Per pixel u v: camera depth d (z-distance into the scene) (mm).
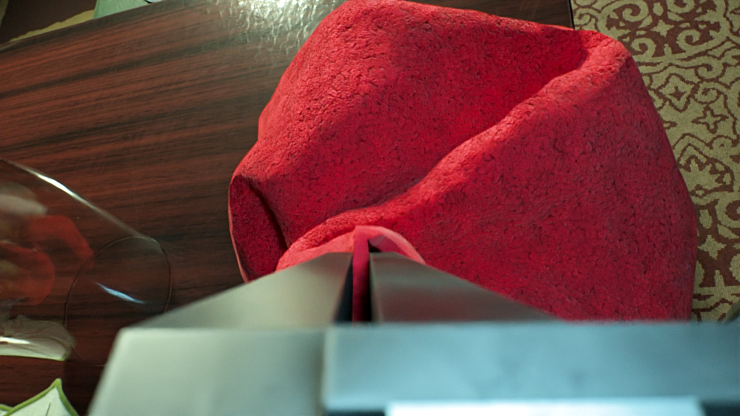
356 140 196
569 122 188
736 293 708
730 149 783
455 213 189
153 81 334
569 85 191
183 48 337
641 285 199
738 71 825
